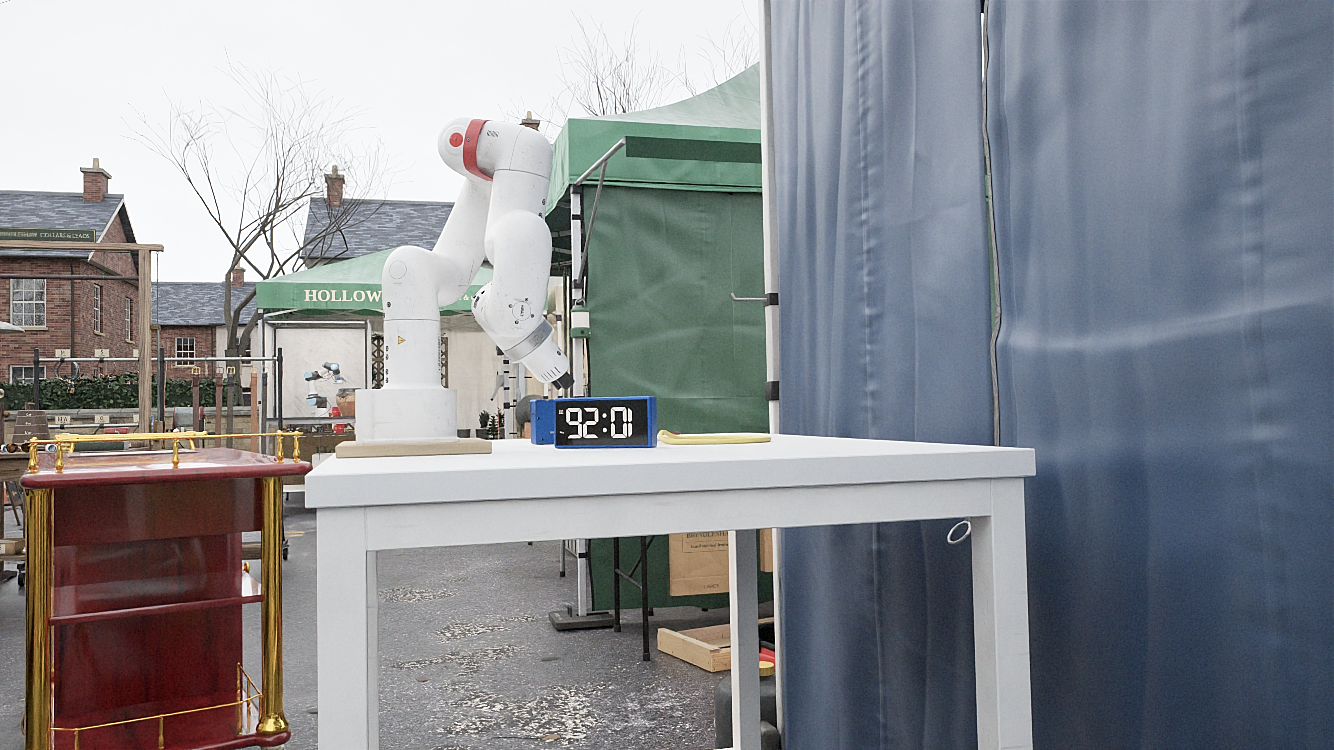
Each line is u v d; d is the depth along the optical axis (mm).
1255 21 1006
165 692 2658
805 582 2186
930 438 1654
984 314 1507
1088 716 1271
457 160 1377
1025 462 1181
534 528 1029
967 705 1567
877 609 1853
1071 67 1274
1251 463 1021
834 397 2010
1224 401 1059
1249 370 1016
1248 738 1038
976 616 1211
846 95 1951
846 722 1963
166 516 2327
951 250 1589
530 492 1019
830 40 2019
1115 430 1217
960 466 1157
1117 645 1225
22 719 2911
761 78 2392
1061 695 1324
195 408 6083
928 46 1651
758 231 4608
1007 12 1422
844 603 1973
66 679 2540
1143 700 1185
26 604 2125
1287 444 974
